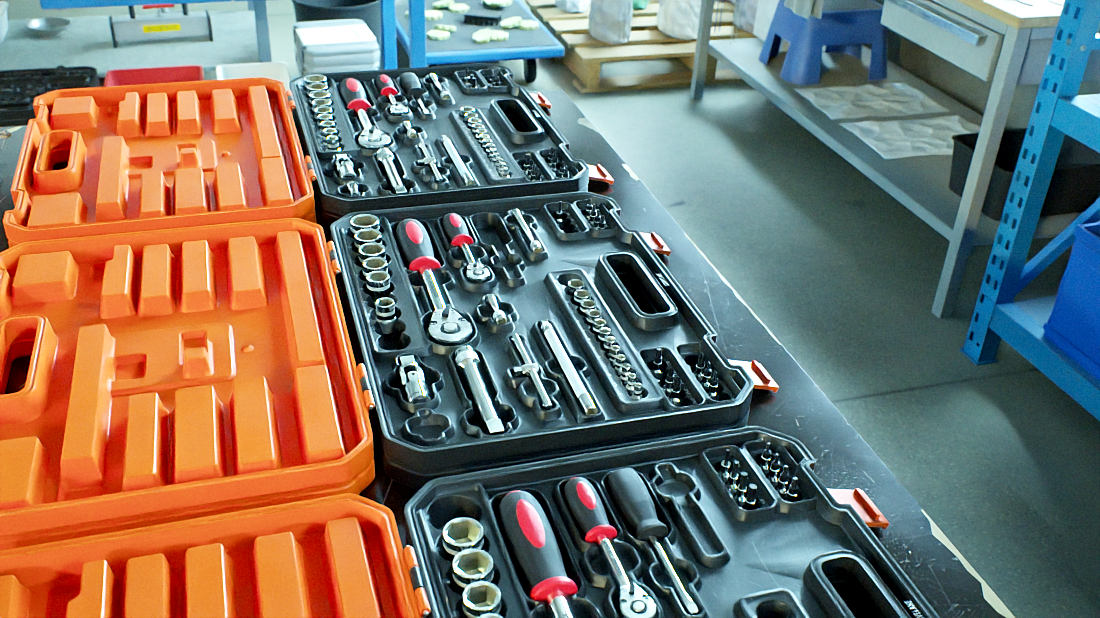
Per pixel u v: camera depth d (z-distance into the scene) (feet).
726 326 3.709
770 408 3.313
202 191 4.119
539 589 2.438
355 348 3.437
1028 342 7.463
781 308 8.600
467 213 4.115
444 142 4.628
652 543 2.615
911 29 8.467
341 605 2.403
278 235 3.870
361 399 3.025
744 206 10.173
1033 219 7.429
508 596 2.453
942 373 7.900
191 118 4.760
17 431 2.968
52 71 10.258
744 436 2.966
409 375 3.134
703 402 3.105
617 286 3.623
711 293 3.897
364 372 3.117
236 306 3.543
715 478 2.828
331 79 5.257
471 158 4.579
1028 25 7.224
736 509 2.728
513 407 3.091
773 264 9.220
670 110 12.237
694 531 2.674
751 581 2.546
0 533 2.596
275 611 2.377
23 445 2.818
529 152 4.604
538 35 12.610
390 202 4.145
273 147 4.532
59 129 4.754
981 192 8.000
